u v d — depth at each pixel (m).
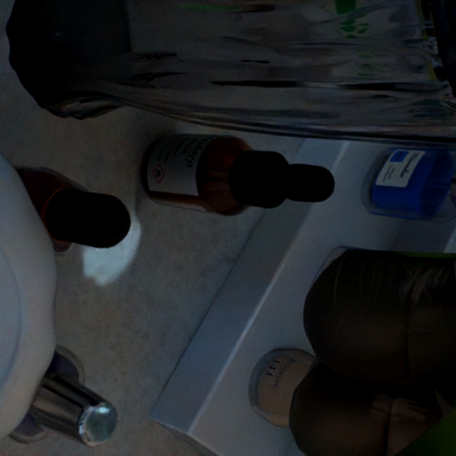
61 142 0.342
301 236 0.400
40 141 0.335
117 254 0.366
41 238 0.223
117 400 0.373
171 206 0.367
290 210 0.411
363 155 0.425
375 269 0.085
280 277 0.393
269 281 0.390
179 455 0.401
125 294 0.371
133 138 0.366
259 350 0.388
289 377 0.370
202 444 0.371
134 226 0.371
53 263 0.229
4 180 0.214
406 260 0.086
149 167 0.363
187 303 0.396
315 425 0.096
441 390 0.093
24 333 0.211
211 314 0.400
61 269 0.348
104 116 0.355
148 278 0.379
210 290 0.405
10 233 0.207
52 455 0.352
